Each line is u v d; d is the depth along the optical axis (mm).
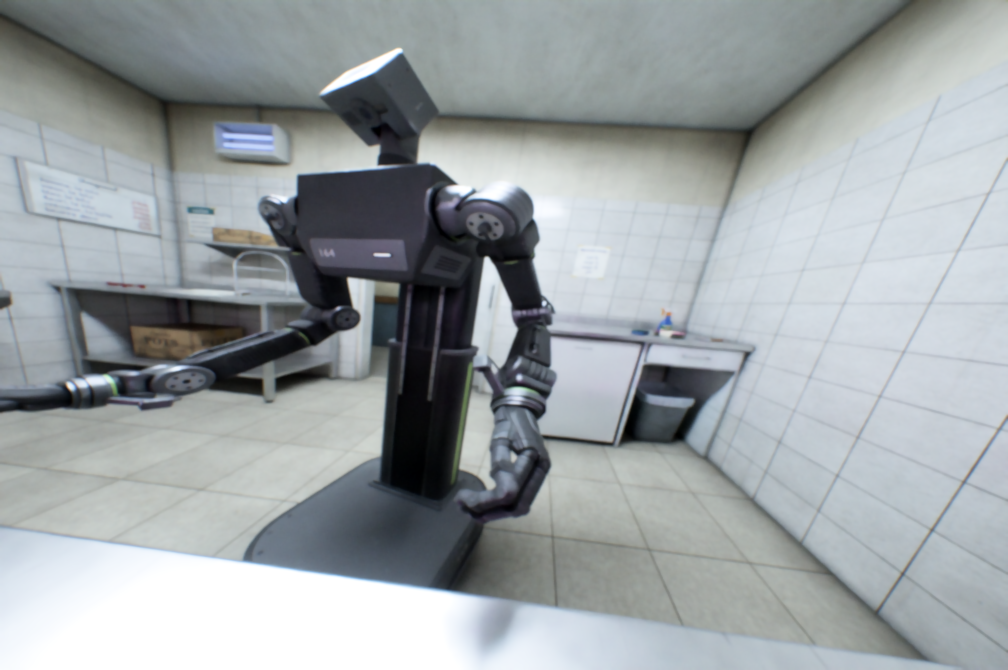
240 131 1735
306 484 953
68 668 147
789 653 181
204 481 926
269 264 1936
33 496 810
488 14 1042
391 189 374
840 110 1049
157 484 896
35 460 956
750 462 1122
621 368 1298
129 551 210
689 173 1625
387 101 362
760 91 1283
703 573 750
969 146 686
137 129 1668
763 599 694
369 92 355
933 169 745
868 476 750
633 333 1338
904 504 673
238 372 463
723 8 954
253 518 800
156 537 718
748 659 176
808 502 882
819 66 1135
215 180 1835
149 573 196
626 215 1695
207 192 1857
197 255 1961
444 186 378
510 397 286
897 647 613
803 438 937
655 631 187
